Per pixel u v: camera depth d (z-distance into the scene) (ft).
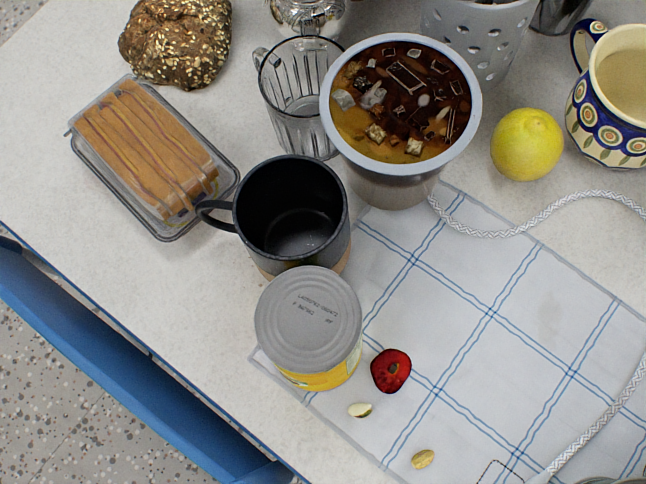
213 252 1.905
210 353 1.802
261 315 1.488
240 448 1.886
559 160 1.956
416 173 1.472
